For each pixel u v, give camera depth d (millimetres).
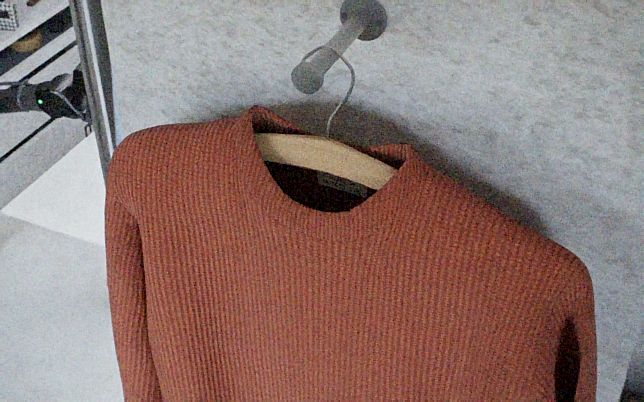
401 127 853
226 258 907
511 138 807
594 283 859
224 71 909
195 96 945
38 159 2916
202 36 895
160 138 874
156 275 939
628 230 809
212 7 869
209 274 931
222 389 1038
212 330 980
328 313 878
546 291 764
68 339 1867
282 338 937
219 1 861
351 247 811
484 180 846
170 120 982
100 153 1153
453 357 857
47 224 2160
